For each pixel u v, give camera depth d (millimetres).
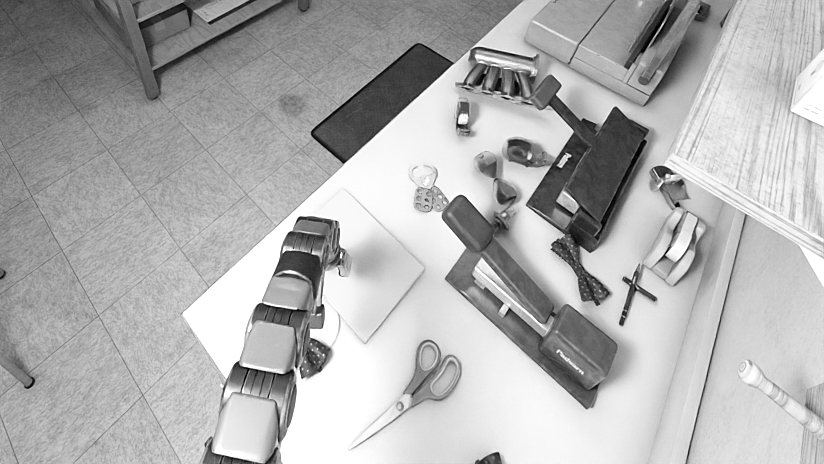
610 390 769
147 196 1904
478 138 1150
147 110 2241
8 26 2640
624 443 718
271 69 2500
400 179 1049
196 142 2118
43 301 1591
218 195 1926
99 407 1385
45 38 2583
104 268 1683
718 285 834
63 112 2203
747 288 771
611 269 922
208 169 2016
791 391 537
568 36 1332
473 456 696
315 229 603
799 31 588
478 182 1055
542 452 704
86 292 1620
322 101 2349
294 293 497
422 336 813
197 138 2135
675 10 1395
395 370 773
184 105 2278
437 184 1045
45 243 1738
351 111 2293
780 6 629
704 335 770
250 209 1887
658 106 1268
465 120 1137
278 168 2040
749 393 607
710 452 613
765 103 486
